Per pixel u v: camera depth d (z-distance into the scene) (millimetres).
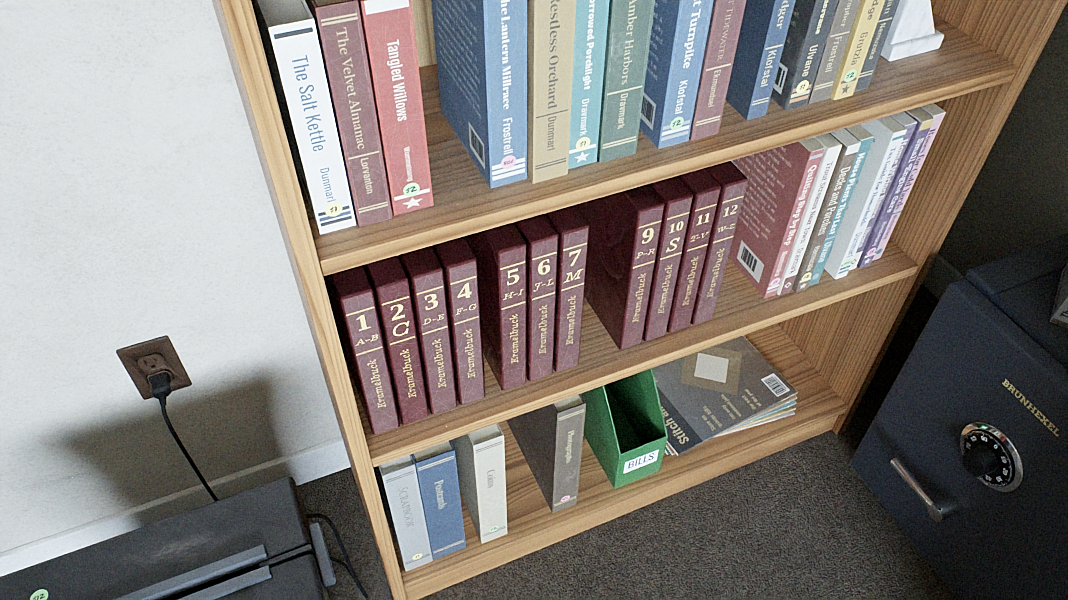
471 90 776
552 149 800
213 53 886
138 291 1059
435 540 1245
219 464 1364
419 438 1010
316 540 980
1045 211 1510
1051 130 1452
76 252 983
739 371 1522
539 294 952
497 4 677
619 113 808
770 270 1141
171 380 1180
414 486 1113
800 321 1562
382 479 1082
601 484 1383
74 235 966
